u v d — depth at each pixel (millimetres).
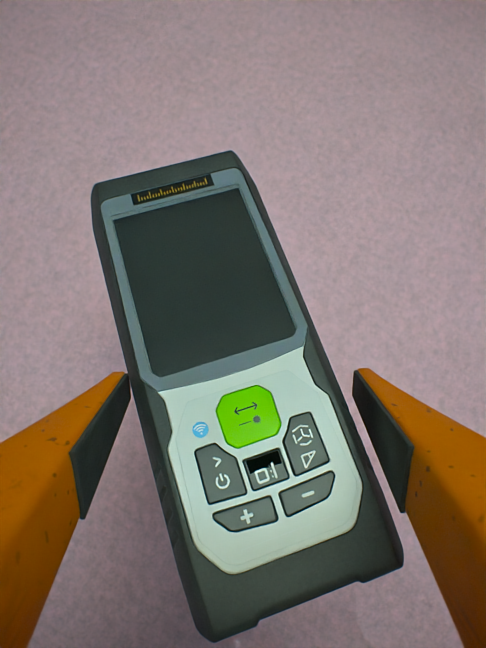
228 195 144
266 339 124
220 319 126
